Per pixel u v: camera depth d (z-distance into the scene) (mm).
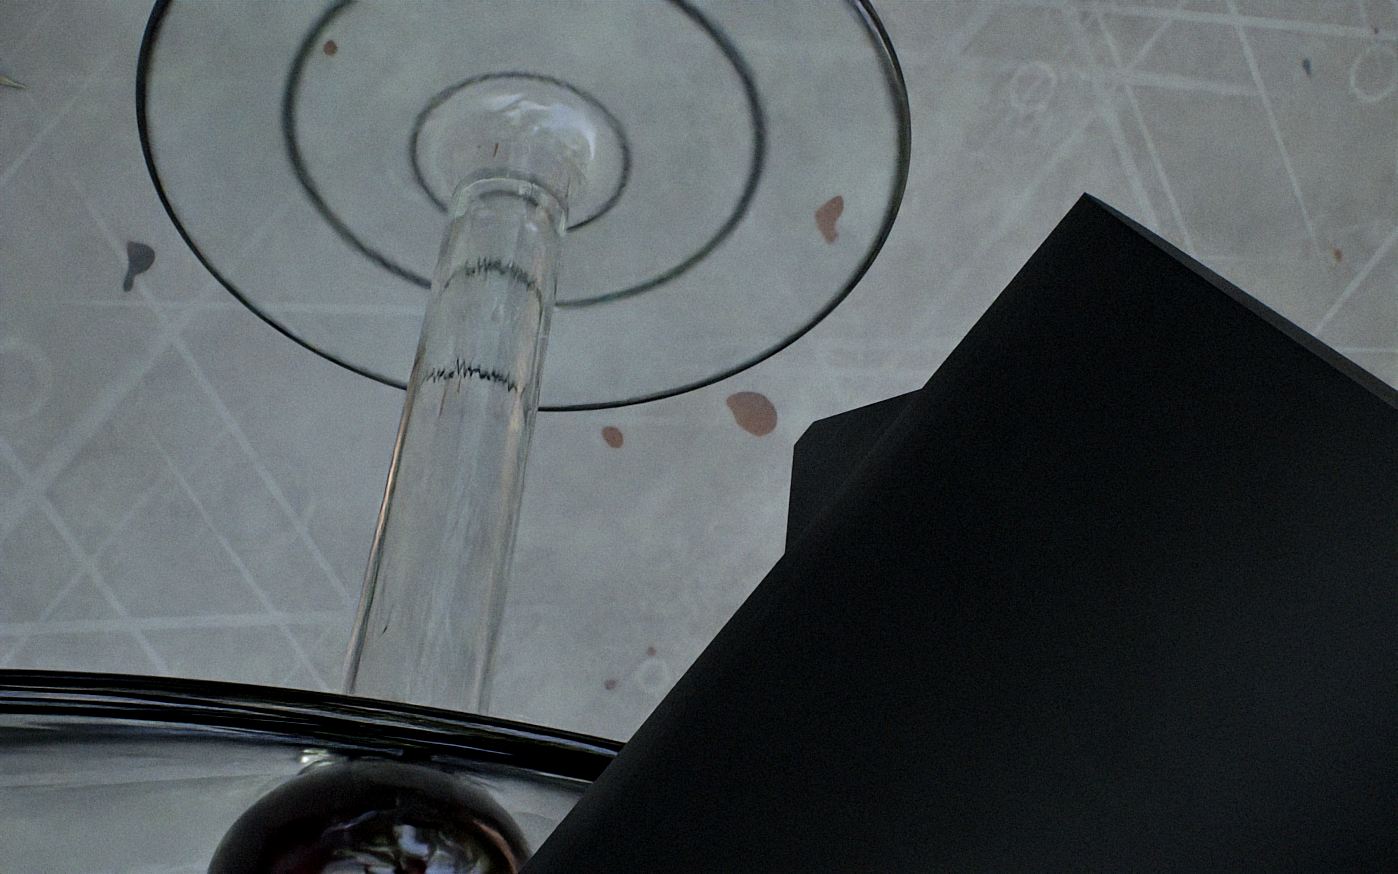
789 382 340
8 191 283
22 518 295
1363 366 389
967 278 348
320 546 315
